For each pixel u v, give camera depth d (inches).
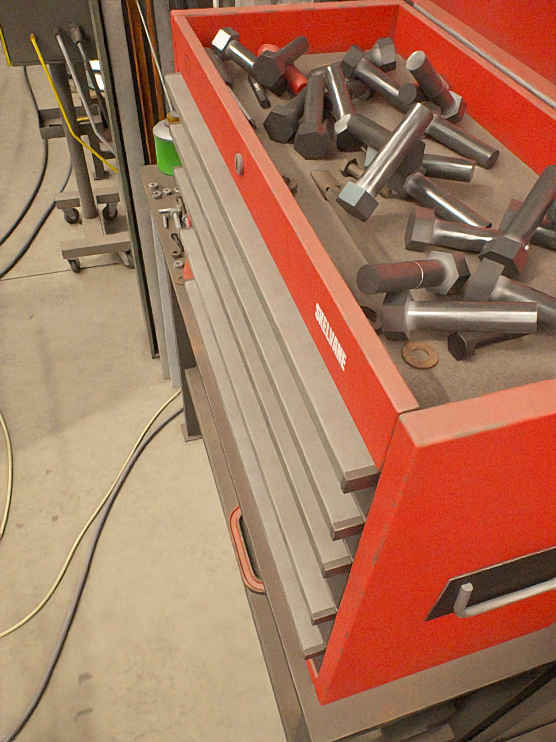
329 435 14.40
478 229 18.49
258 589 53.73
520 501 15.11
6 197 121.96
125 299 102.15
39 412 84.89
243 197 20.88
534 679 40.07
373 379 12.69
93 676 61.87
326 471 16.58
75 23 76.17
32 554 70.54
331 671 22.35
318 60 29.75
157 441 82.35
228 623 66.10
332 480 16.39
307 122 22.40
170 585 68.72
